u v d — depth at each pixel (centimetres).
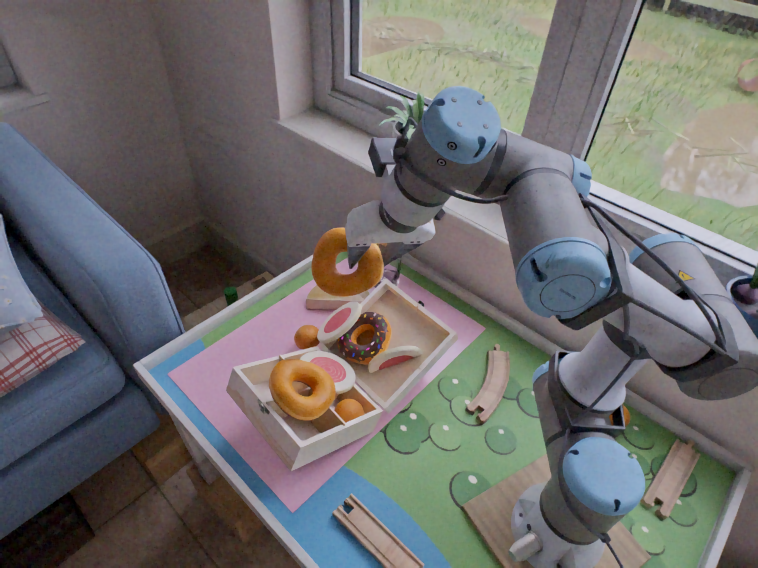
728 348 39.1
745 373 40.6
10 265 85.9
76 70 137.5
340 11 110.1
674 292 44.9
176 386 87.0
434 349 85.4
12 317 75.8
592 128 83.3
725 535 69.3
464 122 37.9
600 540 62.6
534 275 33.0
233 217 177.9
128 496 129.3
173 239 190.9
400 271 110.9
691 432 81.3
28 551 112.8
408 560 66.9
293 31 115.0
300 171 131.6
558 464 58.2
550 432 63.3
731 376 40.8
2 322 75.0
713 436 83.2
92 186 158.1
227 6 117.2
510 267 96.5
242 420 82.6
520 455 79.8
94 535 119.8
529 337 96.6
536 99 88.5
